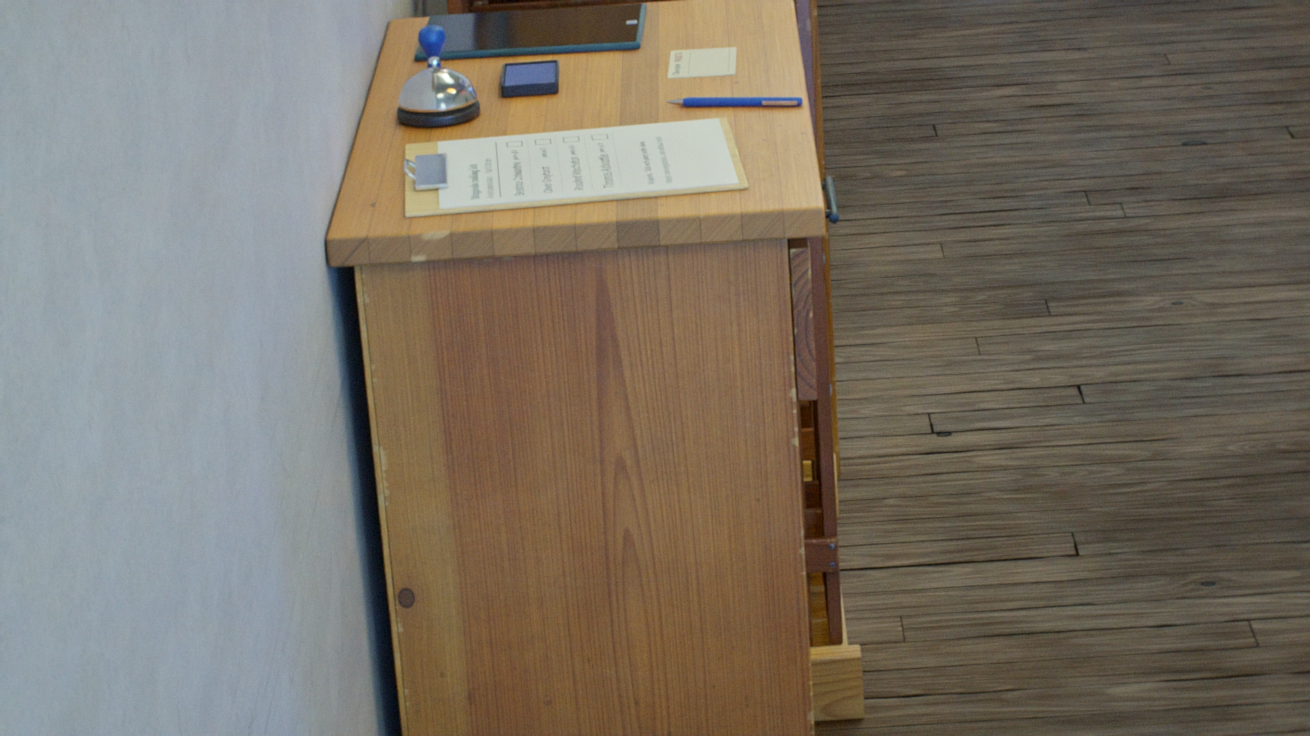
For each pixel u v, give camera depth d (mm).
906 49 7298
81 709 1845
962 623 4562
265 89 2753
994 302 5752
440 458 3174
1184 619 4528
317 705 2841
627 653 3246
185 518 2230
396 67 3622
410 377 3146
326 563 2962
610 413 3160
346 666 3061
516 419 3161
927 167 6493
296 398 2830
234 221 2535
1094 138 6600
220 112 2497
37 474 1769
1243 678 4351
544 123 3385
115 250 2035
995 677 4401
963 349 5548
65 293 1873
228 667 2373
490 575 3217
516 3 4228
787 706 3267
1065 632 4515
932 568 4737
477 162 3256
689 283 3115
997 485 5002
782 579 3220
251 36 2689
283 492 2714
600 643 3243
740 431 3167
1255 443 5090
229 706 2366
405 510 3193
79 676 1846
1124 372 5403
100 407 1956
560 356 3139
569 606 3229
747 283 3115
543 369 3144
